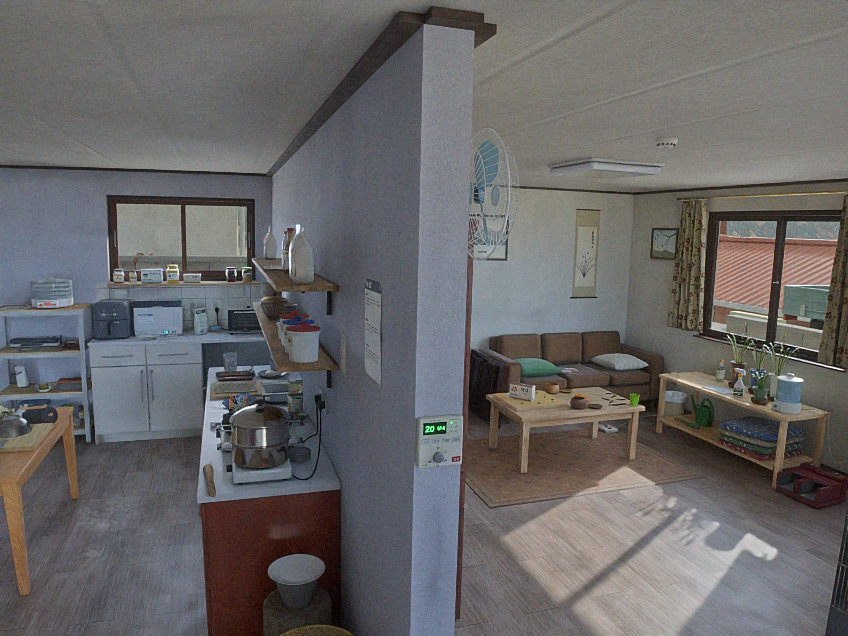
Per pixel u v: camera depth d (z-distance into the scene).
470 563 3.320
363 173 1.913
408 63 1.432
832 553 3.431
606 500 4.148
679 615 2.865
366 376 1.935
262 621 2.399
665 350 6.289
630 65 1.665
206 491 2.295
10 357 4.689
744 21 1.275
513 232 6.320
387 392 1.687
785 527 3.759
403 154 1.488
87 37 1.489
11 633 2.572
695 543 3.562
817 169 3.844
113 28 1.422
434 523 1.503
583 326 6.748
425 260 1.397
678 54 1.541
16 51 1.600
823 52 1.451
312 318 3.100
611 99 2.102
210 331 5.440
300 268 2.337
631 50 1.527
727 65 1.617
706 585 3.120
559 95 2.071
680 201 6.019
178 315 5.213
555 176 5.061
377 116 1.727
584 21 1.329
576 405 4.702
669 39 1.425
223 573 2.322
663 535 3.660
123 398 4.930
